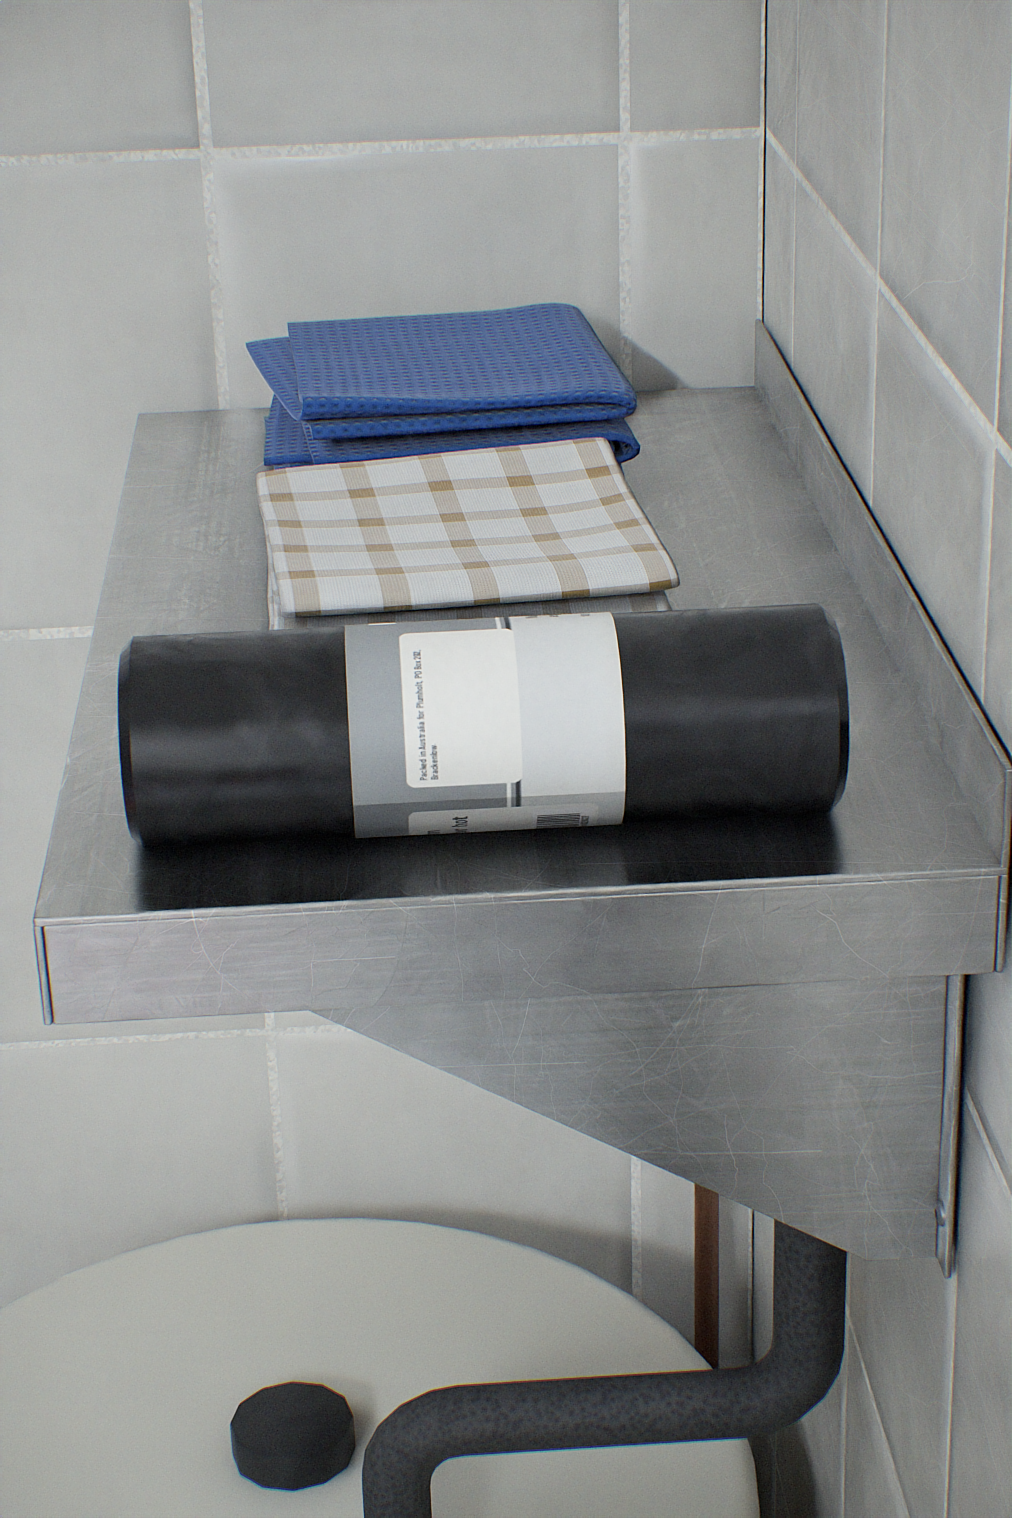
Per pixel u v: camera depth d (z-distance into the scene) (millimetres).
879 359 1093
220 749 887
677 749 896
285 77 1341
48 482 1418
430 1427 1197
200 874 906
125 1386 1393
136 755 886
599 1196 1619
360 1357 1408
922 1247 1037
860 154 1112
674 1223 1631
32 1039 1552
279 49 1336
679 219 1383
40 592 1442
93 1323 1448
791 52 1271
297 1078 1573
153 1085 1569
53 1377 1405
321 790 894
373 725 889
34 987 1538
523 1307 1451
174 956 889
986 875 896
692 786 903
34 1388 1398
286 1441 1312
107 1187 1595
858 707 1019
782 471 1275
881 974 909
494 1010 983
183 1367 1405
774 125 1334
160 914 883
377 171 1363
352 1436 1330
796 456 1277
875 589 1093
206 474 1295
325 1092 1578
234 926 886
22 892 1513
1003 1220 947
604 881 893
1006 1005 925
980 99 896
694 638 905
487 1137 1598
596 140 1364
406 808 901
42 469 1415
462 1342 1420
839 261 1173
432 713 890
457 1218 1619
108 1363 1413
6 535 1428
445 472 1146
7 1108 1569
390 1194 1609
